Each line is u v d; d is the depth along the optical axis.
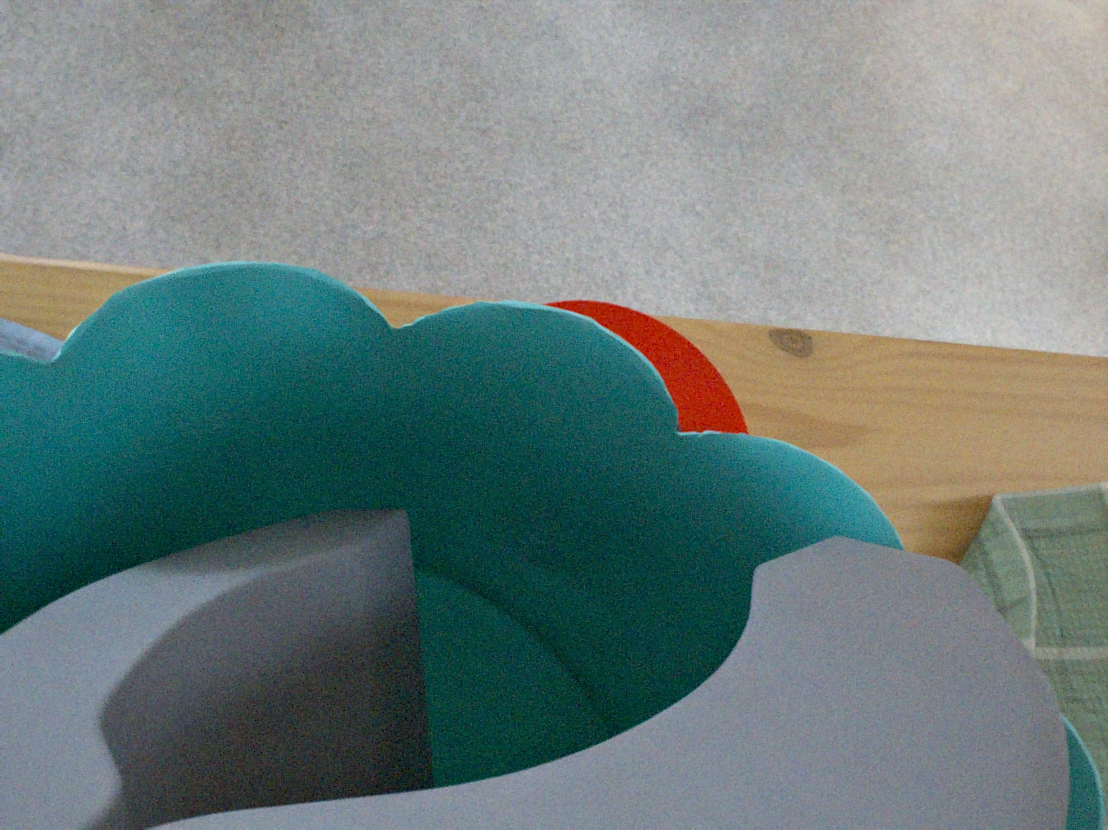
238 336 0.119
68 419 0.123
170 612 0.088
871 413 0.281
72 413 0.122
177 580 0.097
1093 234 1.447
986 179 1.432
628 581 0.177
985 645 0.081
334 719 0.111
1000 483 0.284
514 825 0.057
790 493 0.129
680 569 0.162
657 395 0.124
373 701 0.118
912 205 1.380
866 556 0.109
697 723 0.066
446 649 0.221
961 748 0.063
